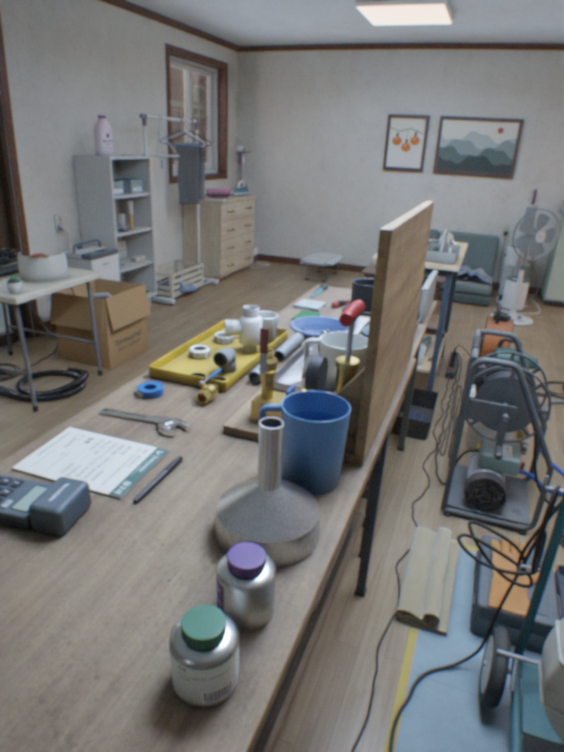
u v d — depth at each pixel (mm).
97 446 930
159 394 1123
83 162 3701
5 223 3371
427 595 1601
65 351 3322
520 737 1149
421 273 1243
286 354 1334
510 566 1633
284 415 802
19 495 761
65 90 3533
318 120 5580
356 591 1669
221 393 1155
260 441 681
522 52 4691
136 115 4278
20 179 3338
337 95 5418
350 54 5228
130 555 694
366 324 1881
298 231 6115
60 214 3708
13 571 657
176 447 945
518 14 3702
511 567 1630
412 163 5382
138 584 648
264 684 532
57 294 3164
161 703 508
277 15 4153
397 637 1528
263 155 5938
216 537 725
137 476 852
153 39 4281
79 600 621
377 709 1322
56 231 3706
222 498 743
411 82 5122
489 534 1962
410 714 1311
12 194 3315
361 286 1235
